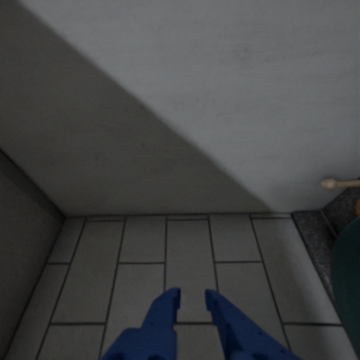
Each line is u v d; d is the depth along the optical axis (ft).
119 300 0.832
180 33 0.448
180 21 0.431
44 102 0.582
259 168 0.817
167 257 0.948
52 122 0.637
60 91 0.556
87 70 0.511
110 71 0.513
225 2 0.408
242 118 0.627
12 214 0.767
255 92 0.559
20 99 0.575
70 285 0.877
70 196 0.983
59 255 0.970
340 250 0.616
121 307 0.815
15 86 0.545
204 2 0.407
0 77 0.527
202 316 0.785
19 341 0.754
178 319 0.780
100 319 0.789
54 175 0.852
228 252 0.955
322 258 0.898
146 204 1.043
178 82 0.536
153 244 0.994
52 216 1.009
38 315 0.807
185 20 0.430
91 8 0.415
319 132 0.670
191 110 0.605
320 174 0.847
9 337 0.751
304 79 0.530
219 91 0.556
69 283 0.883
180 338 0.741
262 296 0.825
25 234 0.829
